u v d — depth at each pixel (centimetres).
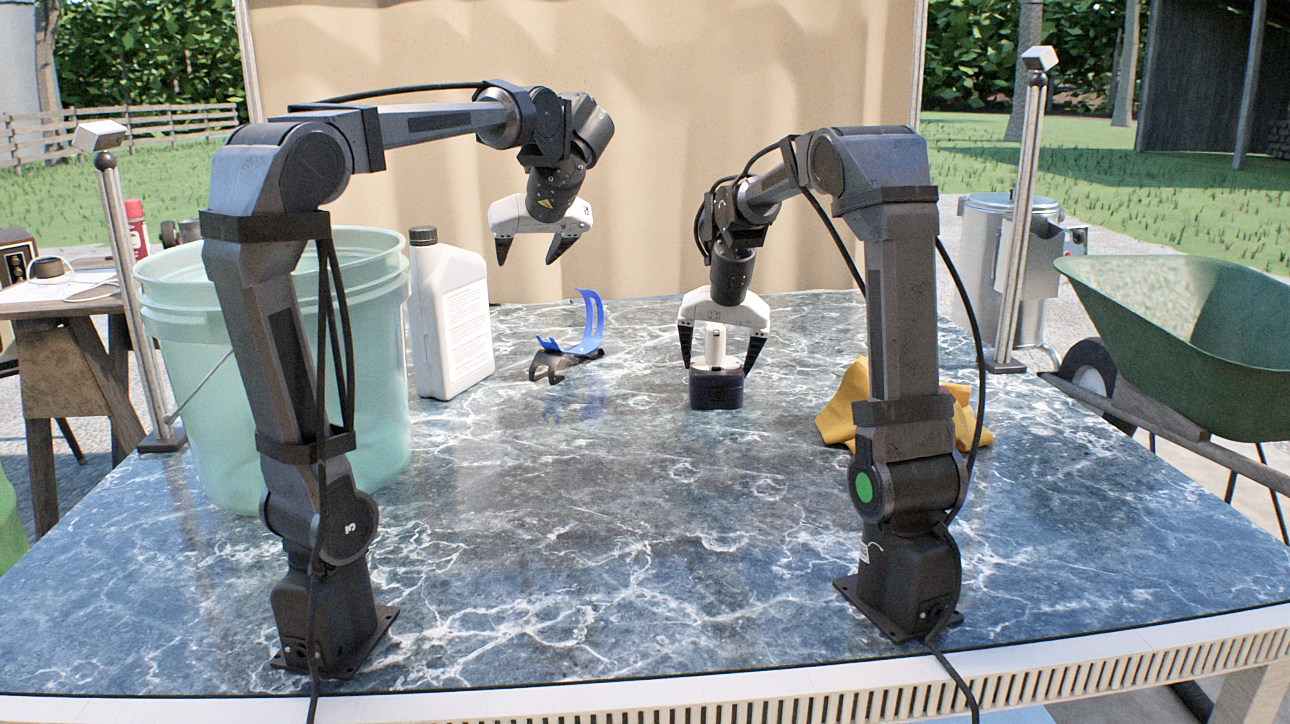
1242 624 63.4
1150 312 216.5
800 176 70.8
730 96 156.4
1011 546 77.1
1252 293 207.4
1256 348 200.6
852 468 66.8
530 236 163.1
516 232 89.2
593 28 150.3
